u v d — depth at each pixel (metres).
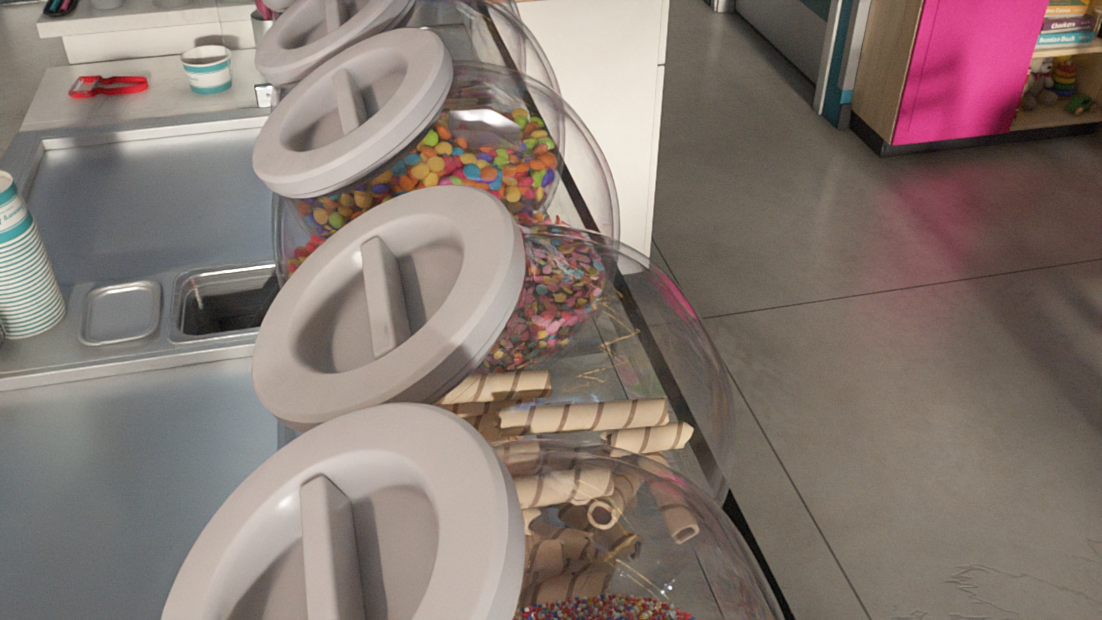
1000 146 3.445
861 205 3.112
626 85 2.289
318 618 0.276
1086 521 2.080
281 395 0.381
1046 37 3.195
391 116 0.500
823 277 2.794
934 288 2.756
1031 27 3.107
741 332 2.591
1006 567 1.983
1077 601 1.915
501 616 0.258
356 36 0.606
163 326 1.258
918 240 2.953
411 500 0.315
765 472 2.192
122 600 0.947
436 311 0.402
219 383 1.202
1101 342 2.569
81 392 1.186
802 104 3.693
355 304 0.434
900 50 3.129
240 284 1.369
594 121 2.326
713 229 2.991
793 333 2.589
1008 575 1.967
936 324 2.625
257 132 1.731
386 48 0.560
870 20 3.277
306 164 0.509
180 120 1.724
